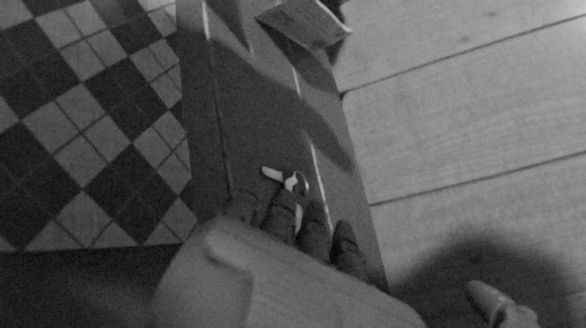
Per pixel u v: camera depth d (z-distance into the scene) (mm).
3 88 122
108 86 171
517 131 444
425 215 482
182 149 206
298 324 68
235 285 76
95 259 140
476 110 472
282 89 365
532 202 423
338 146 462
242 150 266
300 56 446
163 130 197
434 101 500
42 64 140
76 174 142
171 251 178
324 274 105
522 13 460
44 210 125
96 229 143
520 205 429
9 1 129
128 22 196
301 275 94
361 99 552
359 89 556
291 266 96
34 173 126
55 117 140
